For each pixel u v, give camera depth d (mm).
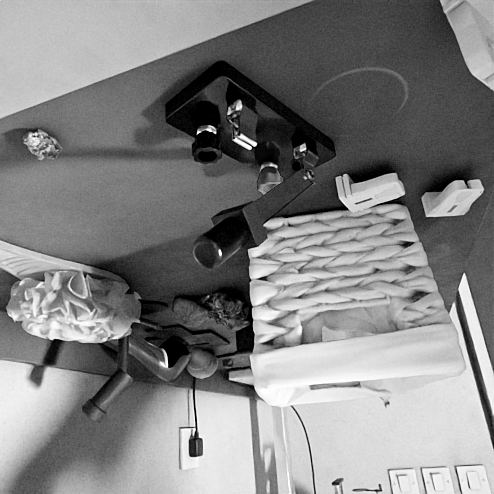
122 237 407
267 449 1570
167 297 585
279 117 251
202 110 246
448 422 1553
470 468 1477
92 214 362
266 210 225
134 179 319
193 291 570
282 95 251
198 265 486
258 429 1520
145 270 488
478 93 261
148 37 199
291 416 1731
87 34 195
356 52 226
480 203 395
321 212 384
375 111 269
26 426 606
